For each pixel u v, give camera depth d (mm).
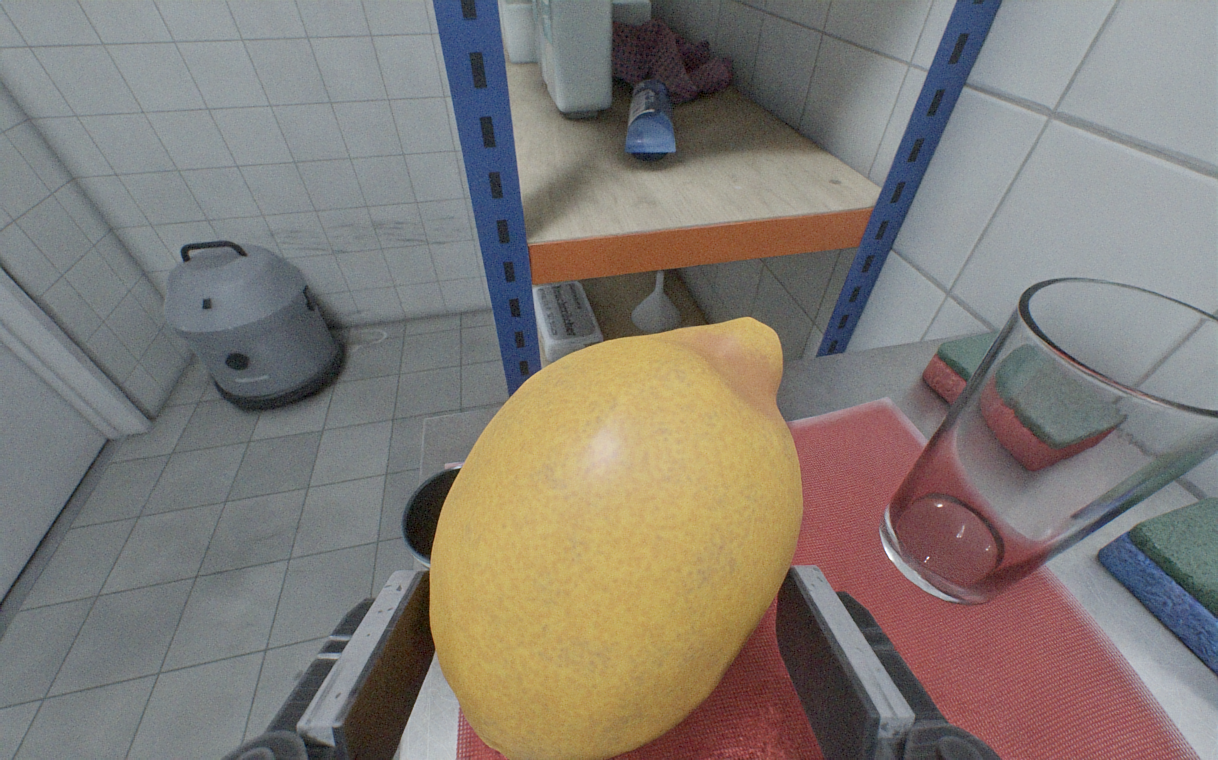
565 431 84
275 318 1333
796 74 611
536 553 78
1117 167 308
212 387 1585
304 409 1520
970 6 357
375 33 1261
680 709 87
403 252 1671
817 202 468
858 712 76
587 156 548
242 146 1362
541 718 81
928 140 423
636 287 1102
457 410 1522
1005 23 361
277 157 1399
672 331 108
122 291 1432
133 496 1295
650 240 432
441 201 1584
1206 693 219
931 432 326
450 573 88
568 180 500
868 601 246
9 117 1172
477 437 320
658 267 454
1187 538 238
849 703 78
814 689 92
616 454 80
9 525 1130
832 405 343
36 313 1168
